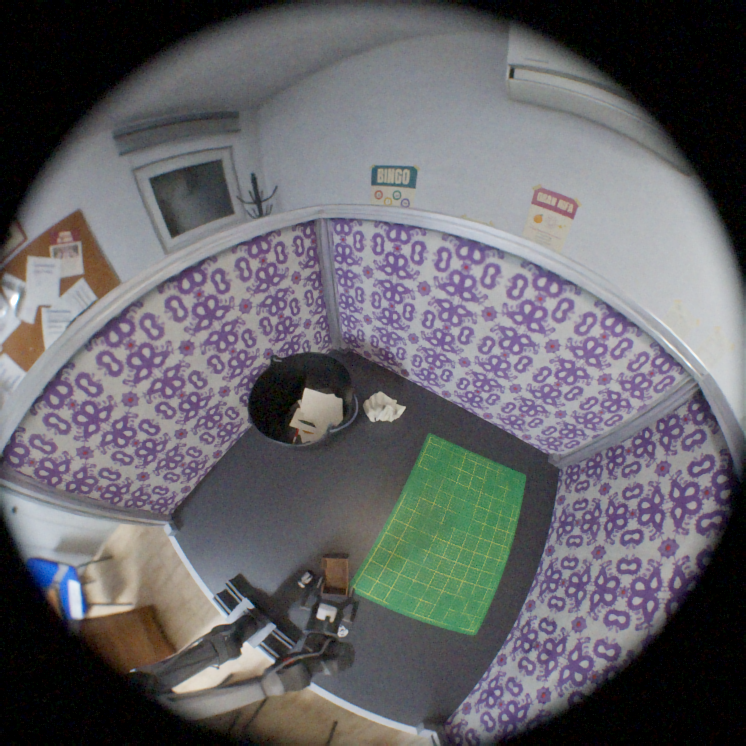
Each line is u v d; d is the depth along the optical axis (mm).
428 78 270
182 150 499
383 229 458
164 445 393
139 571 573
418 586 383
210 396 498
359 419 741
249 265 426
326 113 563
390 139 599
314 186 1019
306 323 734
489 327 482
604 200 285
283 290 566
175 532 405
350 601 312
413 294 560
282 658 131
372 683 173
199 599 613
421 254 456
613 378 299
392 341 758
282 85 399
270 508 526
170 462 422
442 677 169
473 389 669
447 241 393
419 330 644
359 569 422
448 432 702
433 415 749
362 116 534
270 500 543
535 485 541
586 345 320
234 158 820
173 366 363
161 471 396
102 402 215
